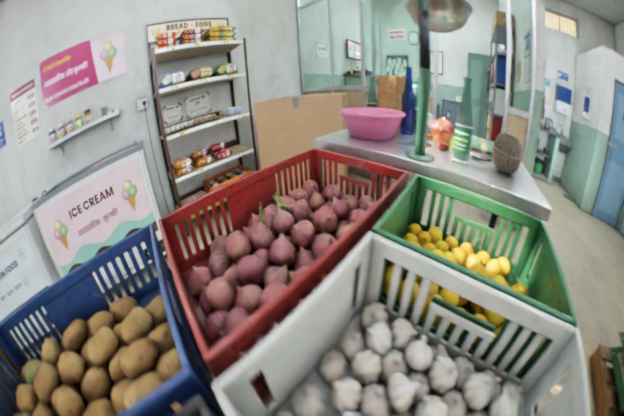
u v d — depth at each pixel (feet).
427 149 1.888
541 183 7.298
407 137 2.339
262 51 7.938
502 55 5.456
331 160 2.175
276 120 6.195
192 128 5.419
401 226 1.433
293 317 0.635
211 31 5.109
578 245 3.015
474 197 1.208
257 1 6.975
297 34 9.011
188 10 5.162
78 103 3.253
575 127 4.955
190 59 5.855
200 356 0.869
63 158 3.182
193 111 6.503
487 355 0.645
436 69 5.308
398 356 0.775
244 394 0.520
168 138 4.924
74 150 3.467
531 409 0.342
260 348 0.546
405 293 0.906
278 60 8.669
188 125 5.595
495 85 6.117
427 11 1.167
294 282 0.760
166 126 5.881
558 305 0.433
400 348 0.831
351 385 0.697
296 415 0.655
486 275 0.923
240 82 7.624
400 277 0.958
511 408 0.364
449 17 1.476
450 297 0.938
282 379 0.683
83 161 3.795
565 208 4.882
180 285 0.749
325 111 5.716
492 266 1.012
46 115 2.388
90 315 0.850
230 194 1.664
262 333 0.680
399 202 1.215
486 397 0.460
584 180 4.149
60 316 0.637
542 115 3.242
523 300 0.484
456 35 10.413
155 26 4.481
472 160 1.601
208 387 0.574
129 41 4.029
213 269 1.273
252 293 1.045
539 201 0.881
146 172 4.191
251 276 1.125
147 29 4.314
